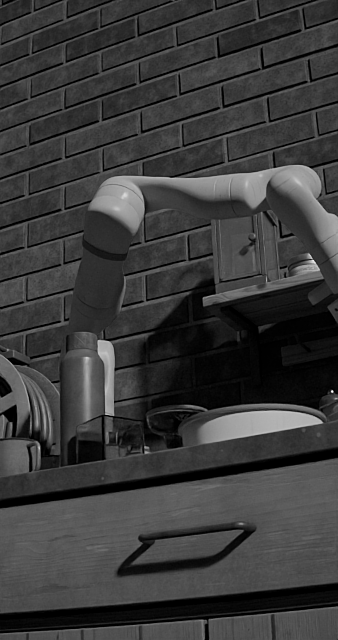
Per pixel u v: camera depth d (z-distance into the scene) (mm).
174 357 2275
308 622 1327
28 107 2731
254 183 1600
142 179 1704
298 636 1328
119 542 1499
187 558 1440
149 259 2386
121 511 1514
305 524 1373
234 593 1390
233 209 1607
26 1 2874
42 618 1548
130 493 1516
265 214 2136
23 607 1543
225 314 2066
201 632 1395
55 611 1533
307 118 2299
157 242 2392
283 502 1398
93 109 2613
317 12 2375
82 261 1780
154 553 1467
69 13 2771
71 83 2686
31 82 2761
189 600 1438
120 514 1513
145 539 1435
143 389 2286
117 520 1512
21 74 2783
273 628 1347
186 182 1650
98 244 1716
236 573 1398
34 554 1563
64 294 2478
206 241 2325
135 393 2293
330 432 1384
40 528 1572
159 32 2591
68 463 1645
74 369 1697
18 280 2556
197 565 1429
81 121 2620
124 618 1483
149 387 2280
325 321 2125
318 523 1364
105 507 1529
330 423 1388
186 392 2234
